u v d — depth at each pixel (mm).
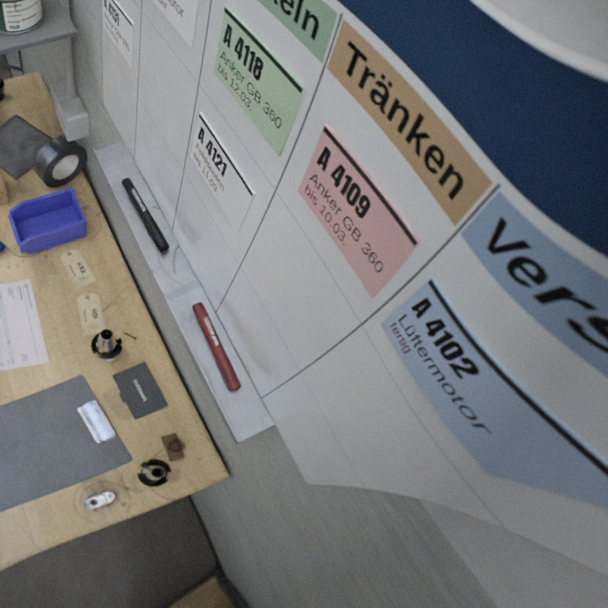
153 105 635
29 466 754
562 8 140
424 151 223
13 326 985
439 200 216
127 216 708
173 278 648
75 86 1142
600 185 136
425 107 216
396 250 256
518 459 189
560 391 166
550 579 215
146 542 1211
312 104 320
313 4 288
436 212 219
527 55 147
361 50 257
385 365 277
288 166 369
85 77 1018
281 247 408
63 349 950
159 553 1187
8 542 643
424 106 217
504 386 184
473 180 189
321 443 380
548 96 143
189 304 620
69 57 1036
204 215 566
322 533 438
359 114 274
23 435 805
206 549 1190
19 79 1536
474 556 251
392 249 259
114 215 1120
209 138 492
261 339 487
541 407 172
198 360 552
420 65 213
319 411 379
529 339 170
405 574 320
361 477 320
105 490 721
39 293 1043
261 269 455
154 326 985
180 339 860
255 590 805
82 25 924
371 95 259
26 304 1023
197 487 717
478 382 196
